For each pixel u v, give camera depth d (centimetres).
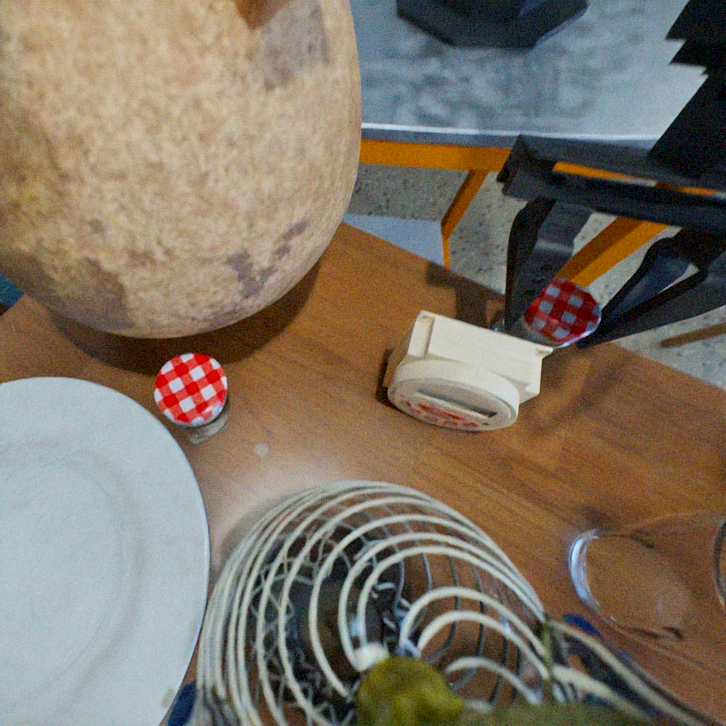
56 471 27.2
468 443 28.1
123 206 14.2
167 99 12.5
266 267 18.4
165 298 17.8
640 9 45.3
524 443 27.9
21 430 27.9
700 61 18.7
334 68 15.5
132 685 21.6
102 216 14.4
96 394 28.3
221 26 12.1
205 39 12.3
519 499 26.4
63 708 21.8
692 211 19.6
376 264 34.6
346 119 17.3
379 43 45.0
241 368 31.0
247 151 14.2
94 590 24.2
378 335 31.8
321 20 14.4
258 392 30.1
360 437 28.5
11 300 103.9
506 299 27.4
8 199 14.5
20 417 28.1
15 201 14.5
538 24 43.7
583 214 20.9
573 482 26.8
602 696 10.1
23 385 28.7
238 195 15.1
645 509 26.0
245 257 17.3
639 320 23.6
